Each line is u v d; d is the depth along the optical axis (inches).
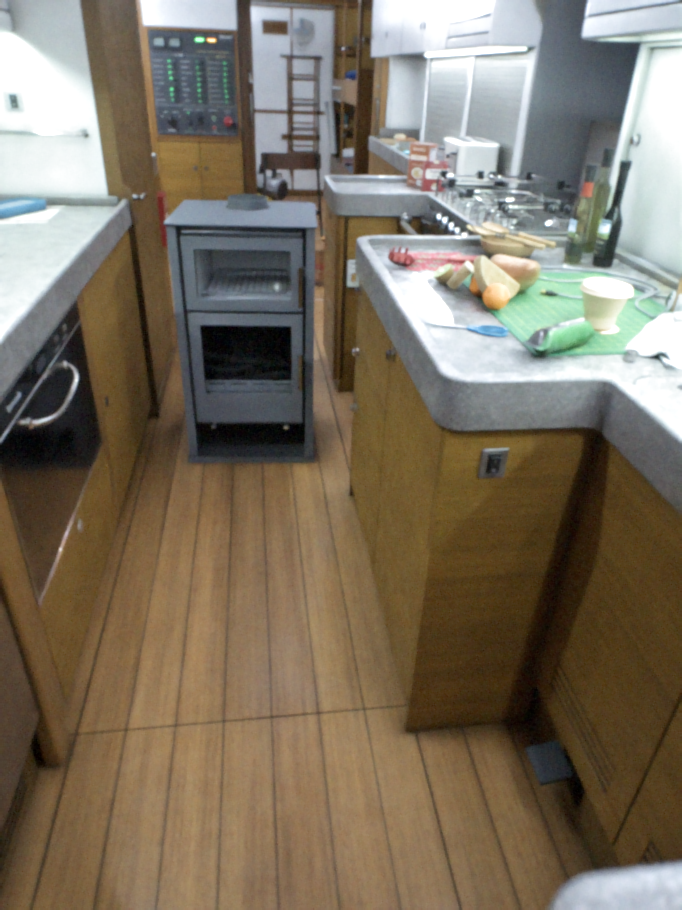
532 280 61.94
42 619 54.93
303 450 105.44
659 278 69.95
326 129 313.62
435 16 127.49
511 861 52.28
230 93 191.51
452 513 48.86
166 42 183.07
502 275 60.38
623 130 76.62
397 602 63.67
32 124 90.30
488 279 59.30
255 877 50.58
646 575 41.26
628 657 43.67
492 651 57.59
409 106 203.79
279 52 294.81
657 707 40.61
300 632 72.80
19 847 51.90
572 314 58.75
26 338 51.85
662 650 39.87
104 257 79.87
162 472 100.40
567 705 53.11
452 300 61.50
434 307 59.45
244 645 70.88
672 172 69.44
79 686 65.48
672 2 55.96
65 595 61.33
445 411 44.31
